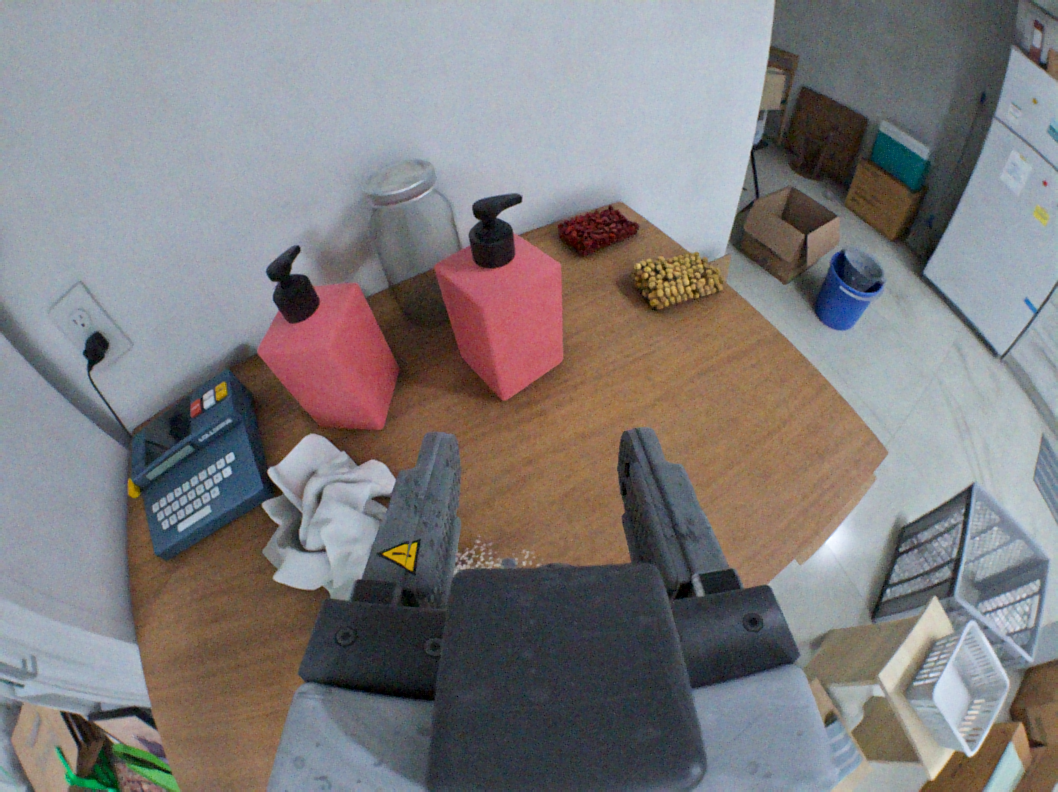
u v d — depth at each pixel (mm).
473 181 468
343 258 458
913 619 538
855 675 552
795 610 956
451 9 295
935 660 388
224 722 223
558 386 407
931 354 1415
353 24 266
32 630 147
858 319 1507
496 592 53
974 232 1201
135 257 300
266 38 234
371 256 476
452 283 322
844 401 363
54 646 190
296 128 319
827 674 660
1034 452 970
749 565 289
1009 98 570
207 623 280
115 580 280
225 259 373
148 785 550
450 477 127
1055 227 642
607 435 372
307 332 300
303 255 426
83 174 203
